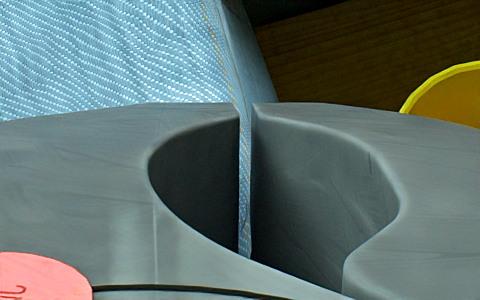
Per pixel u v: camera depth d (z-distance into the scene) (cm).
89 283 5.2
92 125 9.3
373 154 8.0
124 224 6.2
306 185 9.7
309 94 36.8
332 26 38.2
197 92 14.6
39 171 7.3
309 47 37.7
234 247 11.0
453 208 6.5
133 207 6.5
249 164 14.4
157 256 5.7
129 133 8.8
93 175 7.2
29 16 15.7
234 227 10.9
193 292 5.2
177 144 9.0
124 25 15.1
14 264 5.4
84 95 15.0
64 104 15.1
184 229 6.1
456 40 38.0
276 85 36.9
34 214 6.3
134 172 7.3
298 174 9.9
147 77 14.8
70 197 6.7
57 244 5.8
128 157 7.8
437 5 38.7
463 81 30.2
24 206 6.4
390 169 7.4
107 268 5.5
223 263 5.6
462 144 8.2
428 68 37.4
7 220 6.1
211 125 9.9
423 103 30.4
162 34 15.0
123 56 15.0
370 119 10.1
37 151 7.9
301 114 10.9
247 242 13.0
